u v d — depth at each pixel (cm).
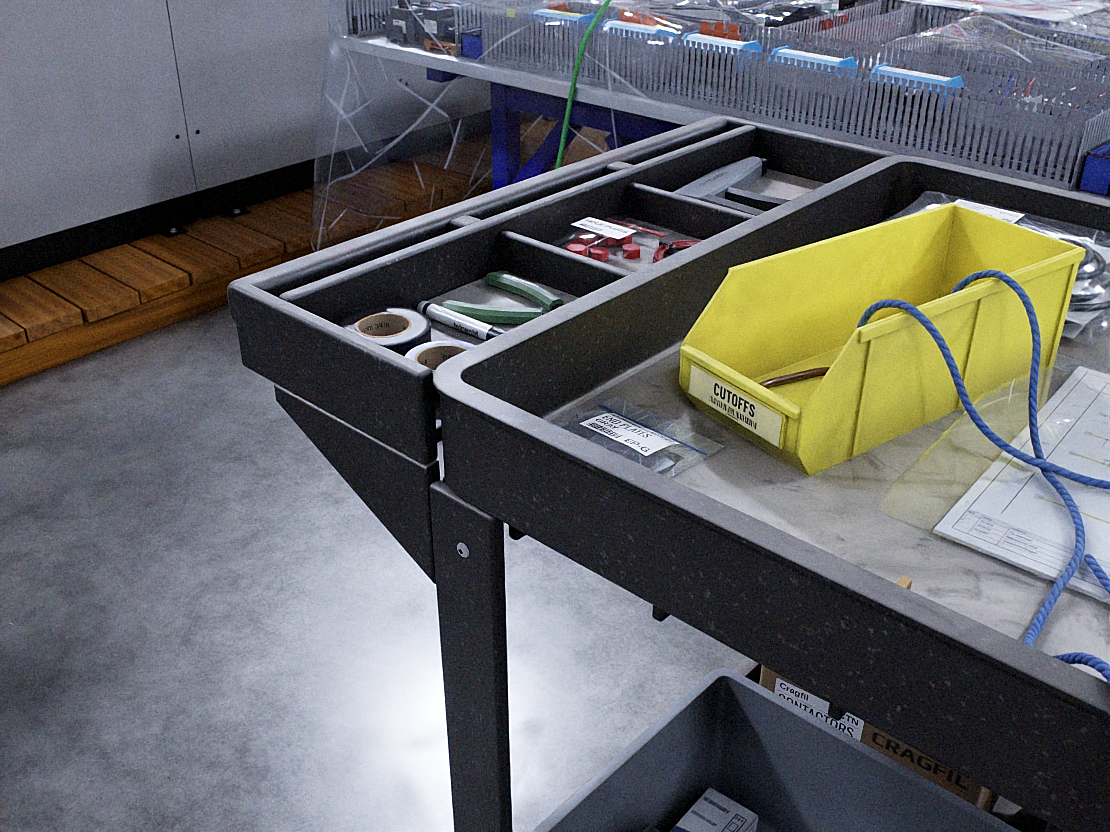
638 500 59.3
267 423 229.2
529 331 74.5
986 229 86.1
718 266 88.9
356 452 77.9
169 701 159.8
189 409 234.4
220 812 142.4
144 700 159.9
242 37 290.3
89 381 245.5
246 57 293.3
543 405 77.6
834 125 172.6
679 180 111.2
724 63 180.9
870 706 53.3
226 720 156.6
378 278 85.2
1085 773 46.2
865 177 103.6
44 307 251.8
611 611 177.4
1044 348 82.8
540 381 76.4
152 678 163.9
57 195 267.4
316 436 81.0
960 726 49.9
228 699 160.2
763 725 109.5
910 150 164.3
